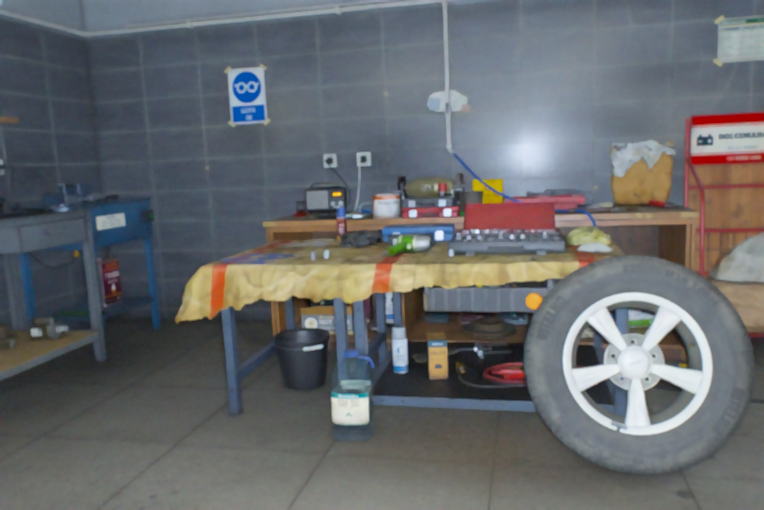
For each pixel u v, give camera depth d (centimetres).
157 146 435.7
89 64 437.1
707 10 351.6
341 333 255.0
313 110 408.2
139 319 455.6
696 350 200.7
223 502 200.6
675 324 201.1
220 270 256.6
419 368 284.8
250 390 300.5
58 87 409.1
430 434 243.7
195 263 443.3
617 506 188.7
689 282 198.9
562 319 205.9
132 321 450.4
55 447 246.7
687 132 356.2
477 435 241.0
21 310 365.9
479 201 340.5
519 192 388.5
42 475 224.1
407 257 255.9
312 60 403.4
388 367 288.1
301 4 400.5
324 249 289.7
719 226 361.5
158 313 425.7
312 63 403.7
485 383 262.3
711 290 198.0
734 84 354.4
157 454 236.7
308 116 409.6
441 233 300.9
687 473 206.1
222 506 198.3
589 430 199.9
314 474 216.2
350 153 407.4
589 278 205.4
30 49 386.3
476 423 251.9
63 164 413.1
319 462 224.9
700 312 197.9
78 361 359.2
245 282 251.3
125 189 446.0
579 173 379.3
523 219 314.1
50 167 401.6
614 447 197.4
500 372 270.0
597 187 378.3
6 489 215.1
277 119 414.3
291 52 405.5
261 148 419.8
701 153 356.3
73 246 357.9
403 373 279.1
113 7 428.1
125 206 389.8
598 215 312.8
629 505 188.9
